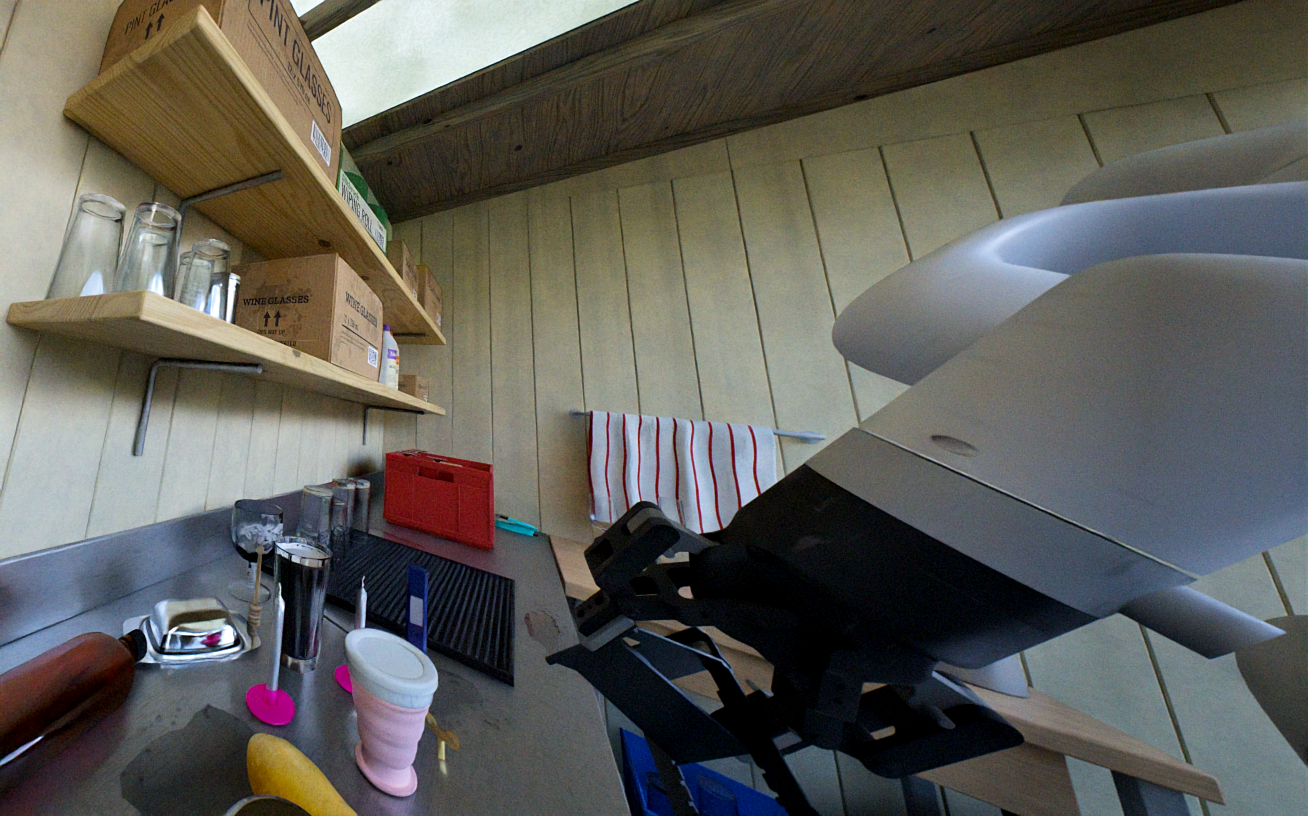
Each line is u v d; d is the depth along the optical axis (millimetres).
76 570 541
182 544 711
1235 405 124
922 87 1179
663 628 861
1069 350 147
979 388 161
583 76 1199
